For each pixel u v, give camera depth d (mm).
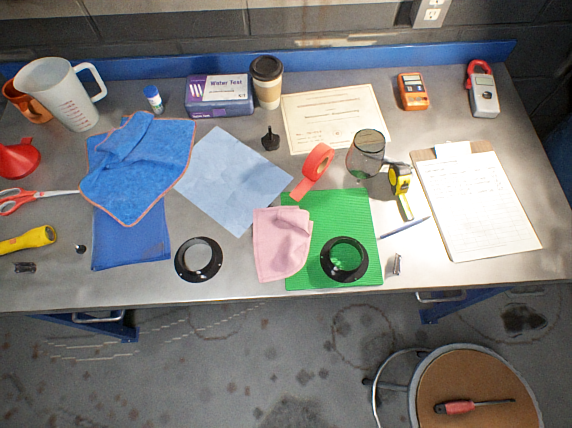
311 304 1648
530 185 890
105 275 796
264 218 854
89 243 831
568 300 1645
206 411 1458
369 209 860
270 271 796
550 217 850
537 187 888
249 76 991
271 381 1505
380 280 782
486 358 979
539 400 1465
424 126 977
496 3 926
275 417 1446
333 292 775
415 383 963
